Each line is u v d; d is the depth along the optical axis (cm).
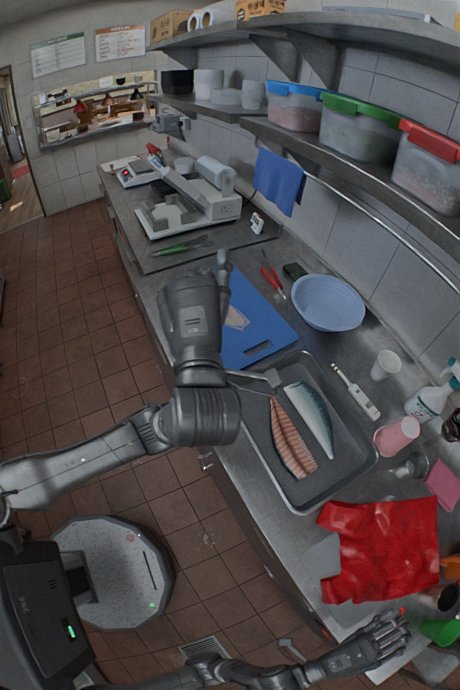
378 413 69.5
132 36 157.7
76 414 149.2
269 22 34.5
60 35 118.9
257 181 73.6
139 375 168.0
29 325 184.4
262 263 104.7
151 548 92.2
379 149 43.1
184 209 115.0
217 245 109.9
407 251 66.7
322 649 76.7
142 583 82.1
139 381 165.7
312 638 82.0
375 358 82.3
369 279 83.9
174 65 125.2
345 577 43.6
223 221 118.3
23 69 129.3
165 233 109.0
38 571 35.5
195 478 135.0
